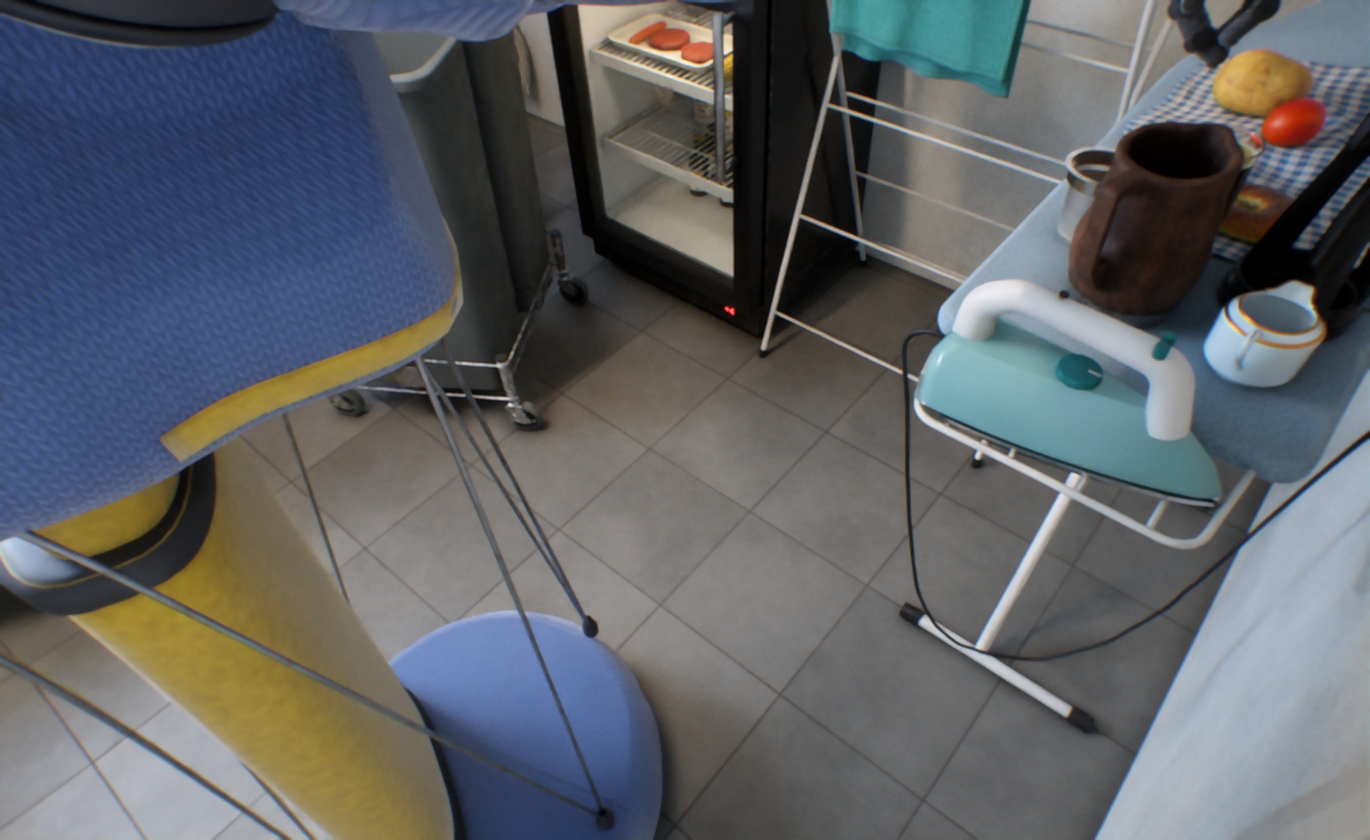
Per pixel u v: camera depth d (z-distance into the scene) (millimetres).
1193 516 1776
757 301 2102
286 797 901
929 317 2242
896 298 2301
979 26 1403
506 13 374
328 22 356
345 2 337
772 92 1734
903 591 1693
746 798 1440
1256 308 838
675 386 2118
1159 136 825
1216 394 818
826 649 1617
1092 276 831
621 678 1414
